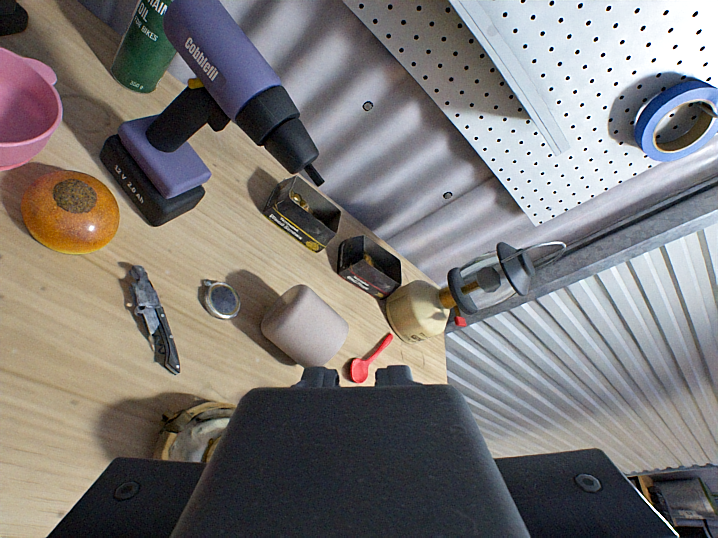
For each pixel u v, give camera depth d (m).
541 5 0.405
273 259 0.527
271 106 0.297
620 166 0.560
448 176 0.646
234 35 0.286
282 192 0.541
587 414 1.402
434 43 0.455
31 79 0.321
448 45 0.455
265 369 0.440
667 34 0.410
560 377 1.124
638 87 0.463
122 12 0.471
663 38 0.414
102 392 0.302
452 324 0.889
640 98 0.474
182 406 0.350
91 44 0.439
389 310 0.661
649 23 0.404
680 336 0.909
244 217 0.519
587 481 0.056
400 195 0.699
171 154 0.381
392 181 0.676
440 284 0.881
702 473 2.356
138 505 0.054
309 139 0.319
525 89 0.398
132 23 0.395
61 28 0.414
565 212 0.684
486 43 0.365
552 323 0.911
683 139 0.492
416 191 0.682
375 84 0.538
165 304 0.382
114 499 0.055
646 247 0.640
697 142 0.477
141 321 0.356
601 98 0.482
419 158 0.626
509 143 0.556
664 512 2.077
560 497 0.054
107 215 0.338
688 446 1.685
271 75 0.299
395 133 0.606
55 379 0.279
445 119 0.571
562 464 0.061
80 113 0.391
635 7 0.394
